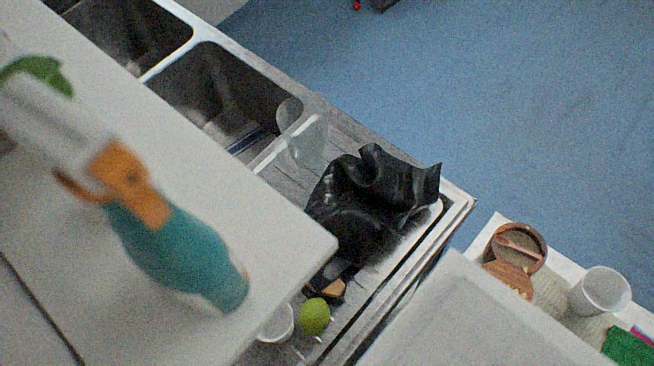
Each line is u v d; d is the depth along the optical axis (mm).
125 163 167
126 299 382
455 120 2148
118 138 176
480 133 2100
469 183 1976
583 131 2061
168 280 296
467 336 333
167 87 1264
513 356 323
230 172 437
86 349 364
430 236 918
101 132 171
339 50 2436
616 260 1758
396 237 929
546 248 814
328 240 394
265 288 377
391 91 2267
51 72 283
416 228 935
